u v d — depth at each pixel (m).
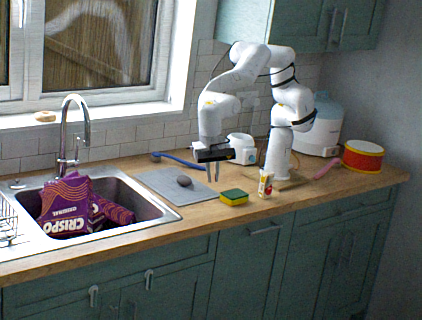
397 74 2.555
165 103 2.559
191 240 1.898
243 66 1.876
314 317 2.507
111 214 1.929
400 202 2.603
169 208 1.946
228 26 2.359
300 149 2.613
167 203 1.991
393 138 2.603
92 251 1.643
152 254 1.828
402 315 2.650
